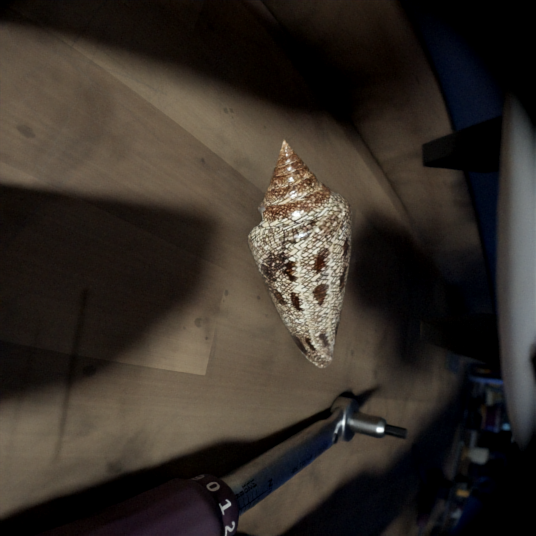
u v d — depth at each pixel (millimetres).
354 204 212
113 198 94
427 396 374
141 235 100
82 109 87
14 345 75
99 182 91
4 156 73
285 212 116
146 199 101
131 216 98
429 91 168
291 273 121
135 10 97
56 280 82
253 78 140
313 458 141
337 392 193
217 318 123
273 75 150
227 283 127
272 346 147
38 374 79
